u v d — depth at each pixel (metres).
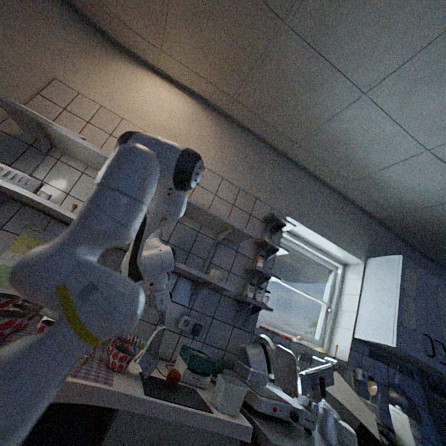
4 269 1.103
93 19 1.536
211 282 1.255
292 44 1.231
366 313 1.886
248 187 1.791
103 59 1.542
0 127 1.230
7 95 1.281
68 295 0.383
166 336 1.329
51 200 1.242
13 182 0.992
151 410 0.714
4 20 1.378
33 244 1.164
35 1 1.465
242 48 1.345
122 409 0.686
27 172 1.213
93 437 0.792
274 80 1.457
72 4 1.529
